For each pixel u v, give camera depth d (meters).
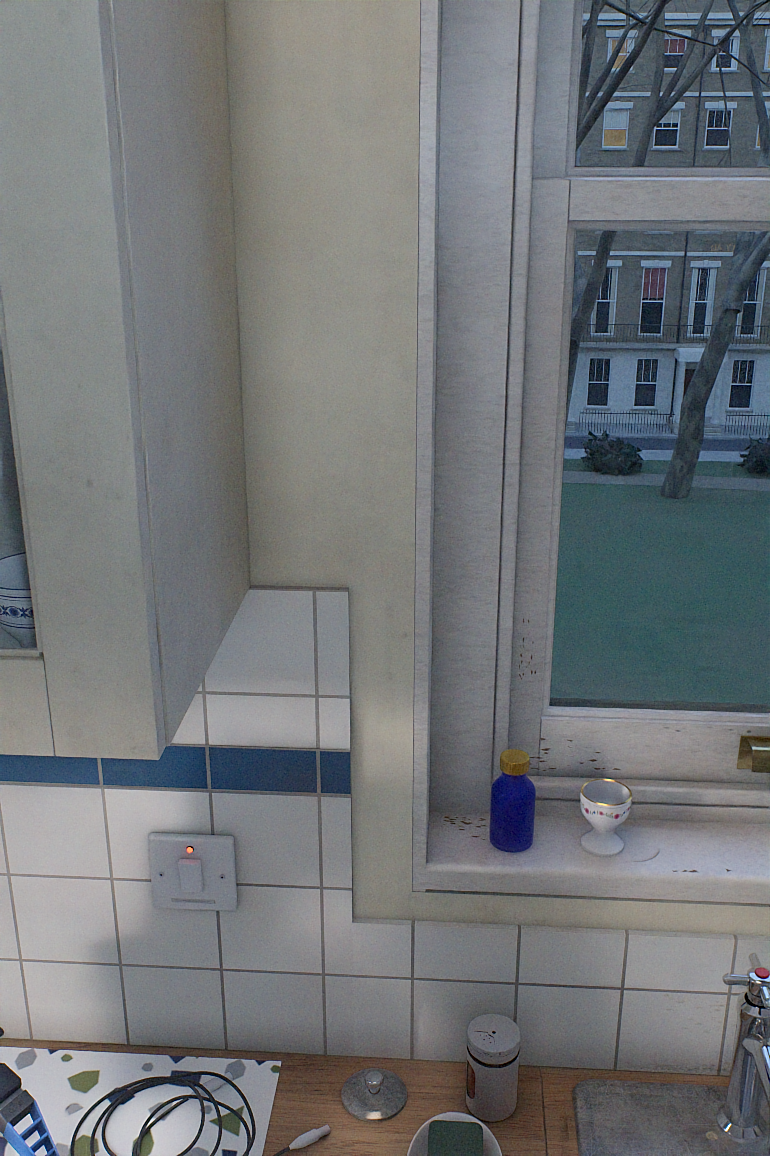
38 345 0.649
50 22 0.588
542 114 1.049
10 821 1.142
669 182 1.011
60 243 0.628
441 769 1.210
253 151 0.908
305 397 0.976
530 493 1.120
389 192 0.912
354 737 1.090
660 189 1.013
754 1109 1.105
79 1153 1.098
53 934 1.188
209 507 0.861
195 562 0.820
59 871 1.159
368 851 1.134
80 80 0.597
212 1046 1.226
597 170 1.069
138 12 0.648
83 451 0.669
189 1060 1.210
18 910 1.180
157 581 0.719
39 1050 1.224
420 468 0.992
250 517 1.018
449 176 0.999
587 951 1.149
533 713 1.205
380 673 1.064
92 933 1.184
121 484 0.675
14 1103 0.912
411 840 1.126
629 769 1.221
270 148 0.907
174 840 1.122
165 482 0.732
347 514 1.011
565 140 1.056
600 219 1.026
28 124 0.607
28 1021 1.232
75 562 0.695
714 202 1.014
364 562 1.026
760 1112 1.146
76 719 0.734
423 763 1.095
